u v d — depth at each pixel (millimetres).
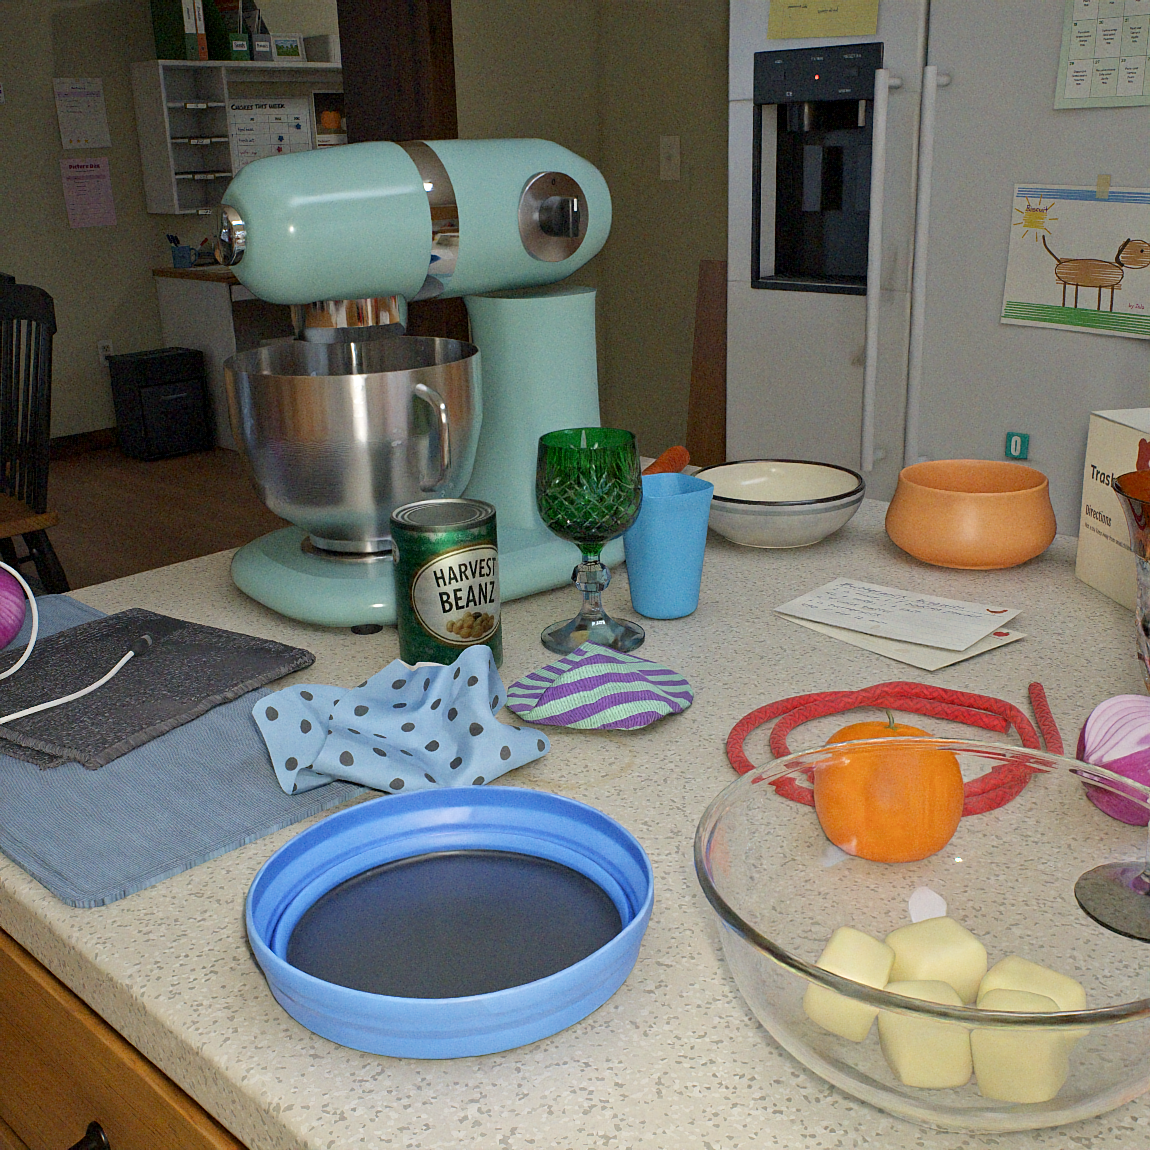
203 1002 572
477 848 678
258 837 705
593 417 1143
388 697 754
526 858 672
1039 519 1081
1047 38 1996
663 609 996
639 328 3815
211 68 5799
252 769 776
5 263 5504
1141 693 850
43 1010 708
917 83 2160
